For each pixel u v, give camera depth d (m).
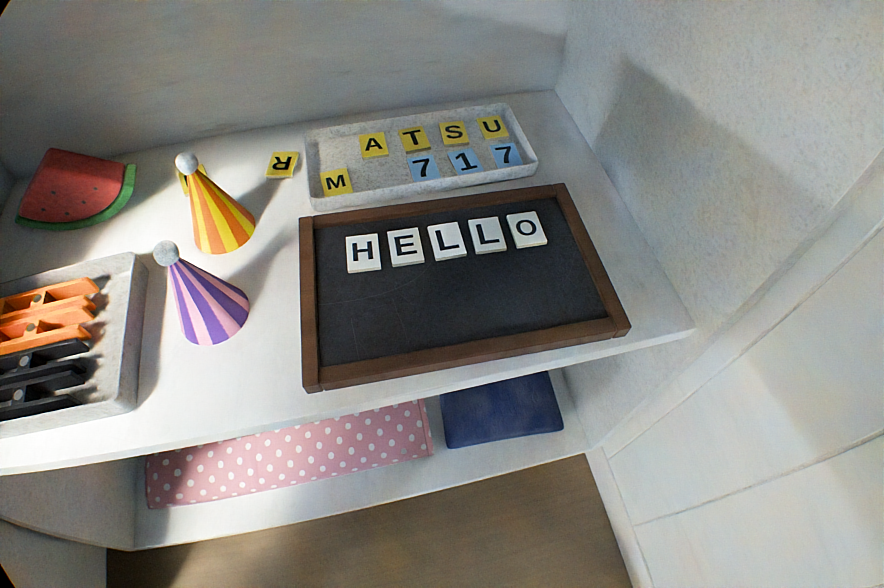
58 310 0.369
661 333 0.402
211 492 0.641
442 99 0.578
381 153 0.507
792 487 0.347
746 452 0.400
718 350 0.420
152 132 0.509
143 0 0.392
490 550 0.712
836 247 0.280
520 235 0.436
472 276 0.416
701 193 0.370
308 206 0.474
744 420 0.397
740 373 0.395
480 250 0.425
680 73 0.363
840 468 0.298
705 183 0.362
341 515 0.734
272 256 0.437
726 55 0.310
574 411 0.742
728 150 0.330
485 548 0.713
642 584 0.647
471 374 0.376
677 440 0.513
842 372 0.289
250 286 0.418
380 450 0.682
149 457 0.655
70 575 0.513
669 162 0.403
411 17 0.481
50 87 0.426
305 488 0.665
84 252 0.435
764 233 0.311
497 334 0.384
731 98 0.315
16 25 0.358
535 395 0.707
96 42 0.408
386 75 0.532
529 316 0.394
